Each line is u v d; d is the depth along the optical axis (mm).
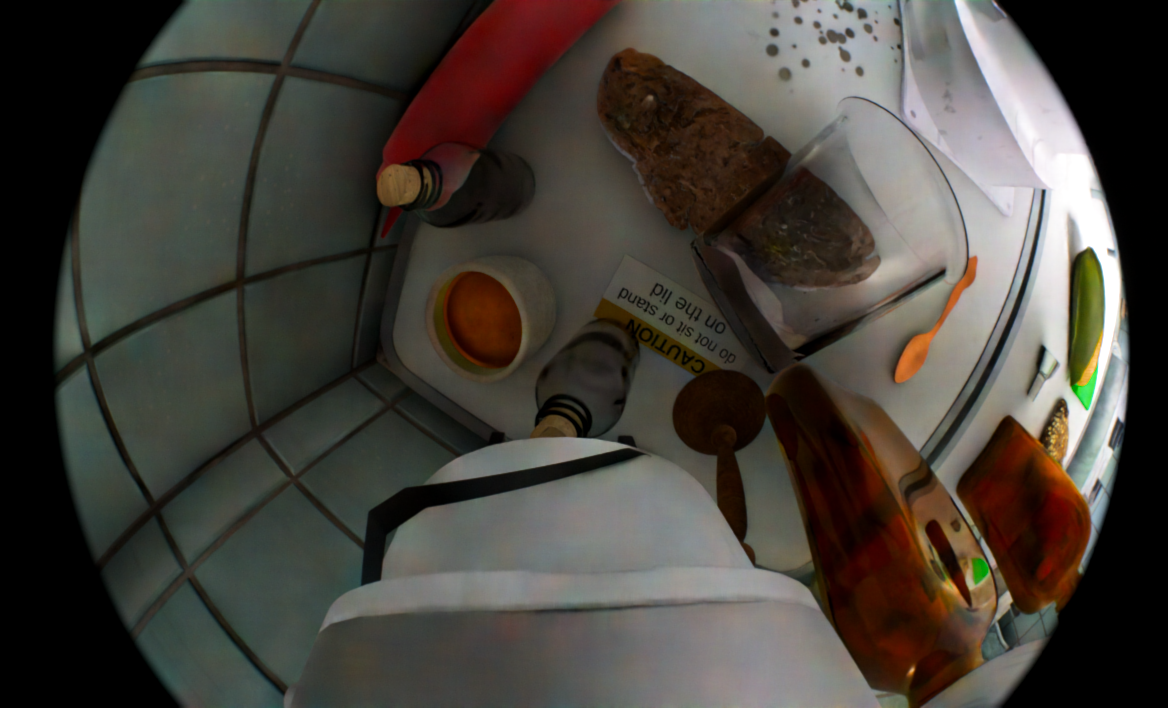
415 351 250
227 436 130
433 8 114
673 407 214
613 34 145
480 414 254
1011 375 130
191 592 51
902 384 170
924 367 161
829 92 127
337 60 92
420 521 52
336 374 234
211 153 60
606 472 61
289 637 81
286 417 183
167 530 62
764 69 133
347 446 200
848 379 181
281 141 95
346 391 237
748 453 214
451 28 138
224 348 115
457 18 135
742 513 124
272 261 130
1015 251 103
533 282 169
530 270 175
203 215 72
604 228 189
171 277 65
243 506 117
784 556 237
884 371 172
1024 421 130
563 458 64
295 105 89
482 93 134
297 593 104
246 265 113
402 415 256
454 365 174
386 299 239
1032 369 117
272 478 144
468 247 212
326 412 210
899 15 74
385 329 249
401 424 244
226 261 98
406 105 158
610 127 154
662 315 198
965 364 148
